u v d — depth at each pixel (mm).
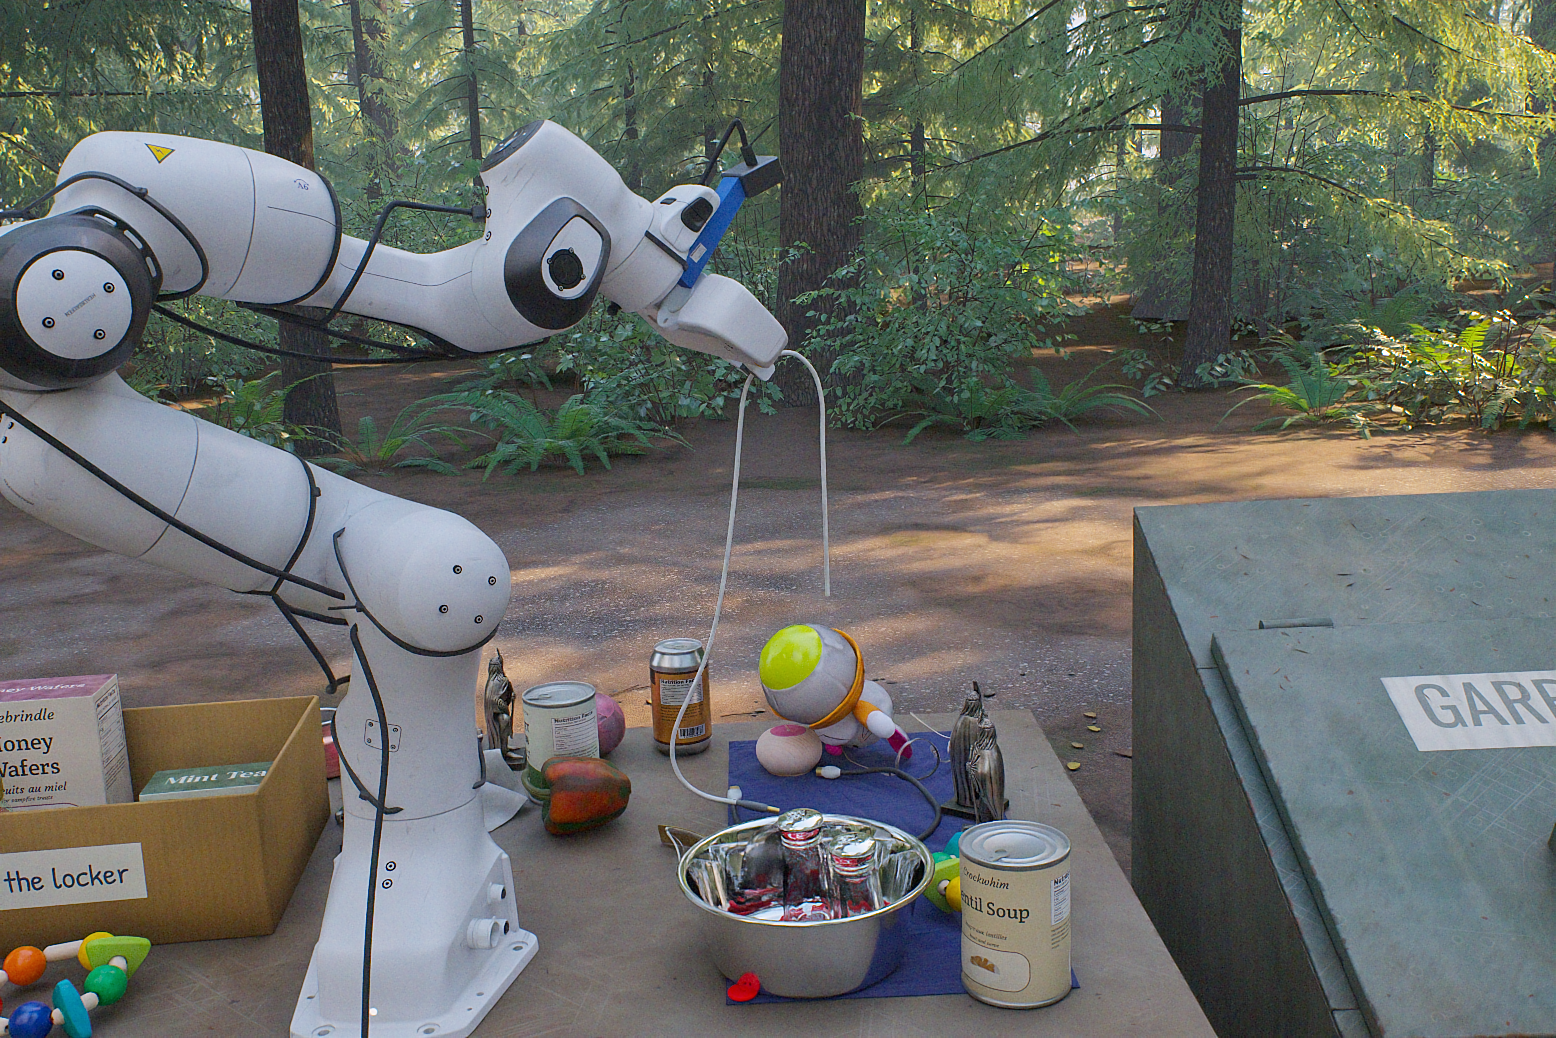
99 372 1000
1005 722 1811
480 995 1226
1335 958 1279
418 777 1227
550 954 1301
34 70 12033
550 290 1260
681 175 18069
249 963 1310
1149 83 9708
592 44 16872
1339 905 1292
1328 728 1460
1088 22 11095
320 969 1191
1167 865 1718
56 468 1035
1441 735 1449
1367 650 1548
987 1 16139
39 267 964
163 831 1330
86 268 978
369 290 1283
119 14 11055
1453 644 1552
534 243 1256
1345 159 14331
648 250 1339
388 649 1170
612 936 1328
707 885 1303
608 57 16239
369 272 1283
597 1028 1183
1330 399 9879
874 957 1207
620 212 1325
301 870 1473
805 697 1602
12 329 961
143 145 1066
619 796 1535
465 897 1232
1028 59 10912
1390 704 1484
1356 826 1361
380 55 24452
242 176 1096
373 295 1286
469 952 1233
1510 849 1337
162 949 1342
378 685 1194
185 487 1079
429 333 1347
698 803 1607
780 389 11457
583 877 1444
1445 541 1727
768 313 1349
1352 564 1698
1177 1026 1155
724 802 1550
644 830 1545
